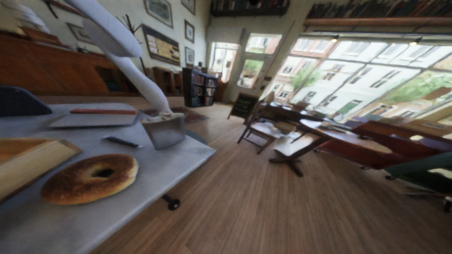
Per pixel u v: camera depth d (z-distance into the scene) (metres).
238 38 2.758
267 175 0.995
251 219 0.626
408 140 1.156
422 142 1.215
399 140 1.176
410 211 0.974
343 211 0.816
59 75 1.450
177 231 0.509
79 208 0.119
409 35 1.669
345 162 1.633
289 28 2.269
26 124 0.215
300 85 2.819
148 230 0.490
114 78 2.115
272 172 1.049
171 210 0.577
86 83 1.684
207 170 0.892
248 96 1.939
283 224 0.639
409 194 1.173
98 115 0.291
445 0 1.346
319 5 1.834
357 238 0.659
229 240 0.520
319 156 1.625
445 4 1.361
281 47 2.509
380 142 1.280
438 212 1.047
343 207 0.851
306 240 0.590
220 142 1.359
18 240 0.092
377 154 1.446
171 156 0.222
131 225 0.493
